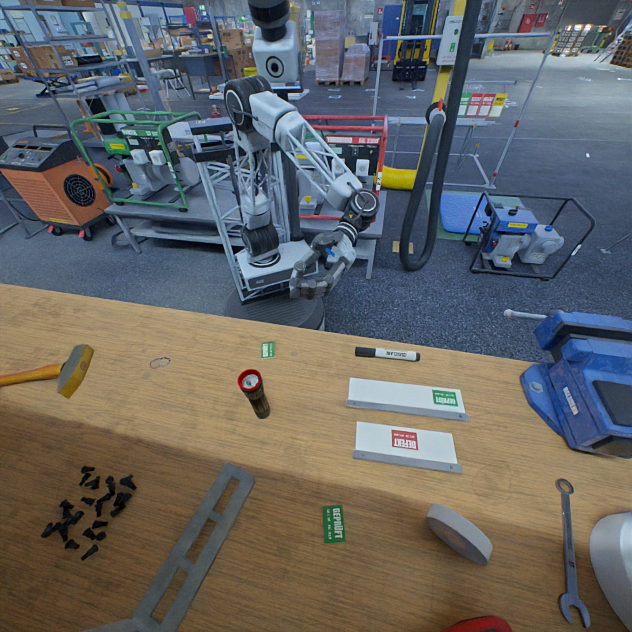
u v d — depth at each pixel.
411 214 1.792
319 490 0.418
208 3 19.130
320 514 0.398
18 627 0.329
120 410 0.514
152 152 1.819
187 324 0.660
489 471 0.431
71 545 0.366
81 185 2.443
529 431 0.471
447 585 0.345
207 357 0.593
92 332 0.650
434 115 1.540
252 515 0.399
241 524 0.392
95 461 0.454
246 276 1.194
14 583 0.355
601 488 0.412
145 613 0.330
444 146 1.663
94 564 0.366
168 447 0.467
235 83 0.706
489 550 0.320
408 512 0.397
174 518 0.399
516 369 0.555
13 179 2.292
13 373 0.550
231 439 0.473
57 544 0.381
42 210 2.481
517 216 1.959
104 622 0.330
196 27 6.656
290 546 0.374
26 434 0.487
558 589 0.340
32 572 0.362
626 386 0.409
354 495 0.413
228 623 0.327
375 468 0.437
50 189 2.265
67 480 0.436
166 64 10.306
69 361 0.560
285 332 0.636
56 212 2.447
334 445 0.463
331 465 0.442
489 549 0.320
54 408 0.520
